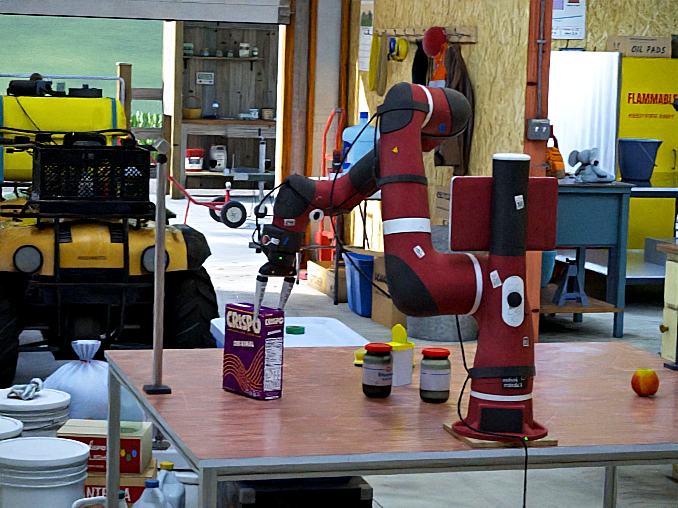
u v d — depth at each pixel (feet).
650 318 35.916
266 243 13.304
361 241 41.118
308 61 42.001
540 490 21.138
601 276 42.811
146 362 15.031
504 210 12.179
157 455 19.376
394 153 12.368
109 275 24.877
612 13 43.863
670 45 44.405
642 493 21.153
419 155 12.380
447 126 12.751
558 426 12.919
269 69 63.875
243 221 51.784
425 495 20.716
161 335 13.667
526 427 12.271
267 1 41.229
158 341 13.681
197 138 63.438
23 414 19.283
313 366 15.094
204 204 52.194
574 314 35.076
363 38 40.920
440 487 21.127
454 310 12.383
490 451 12.087
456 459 12.059
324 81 42.309
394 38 38.064
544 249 12.505
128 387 14.532
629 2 43.955
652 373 14.159
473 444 12.091
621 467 22.488
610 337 33.231
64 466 16.852
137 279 25.015
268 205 60.023
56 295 24.585
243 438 12.177
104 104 29.721
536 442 12.220
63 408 19.626
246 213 51.796
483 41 33.288
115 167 25.966
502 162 12.151
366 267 34.515
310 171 42.175
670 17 44.314
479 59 33.498
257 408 13.225
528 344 12.323
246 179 54.605
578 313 35.013
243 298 36.946
